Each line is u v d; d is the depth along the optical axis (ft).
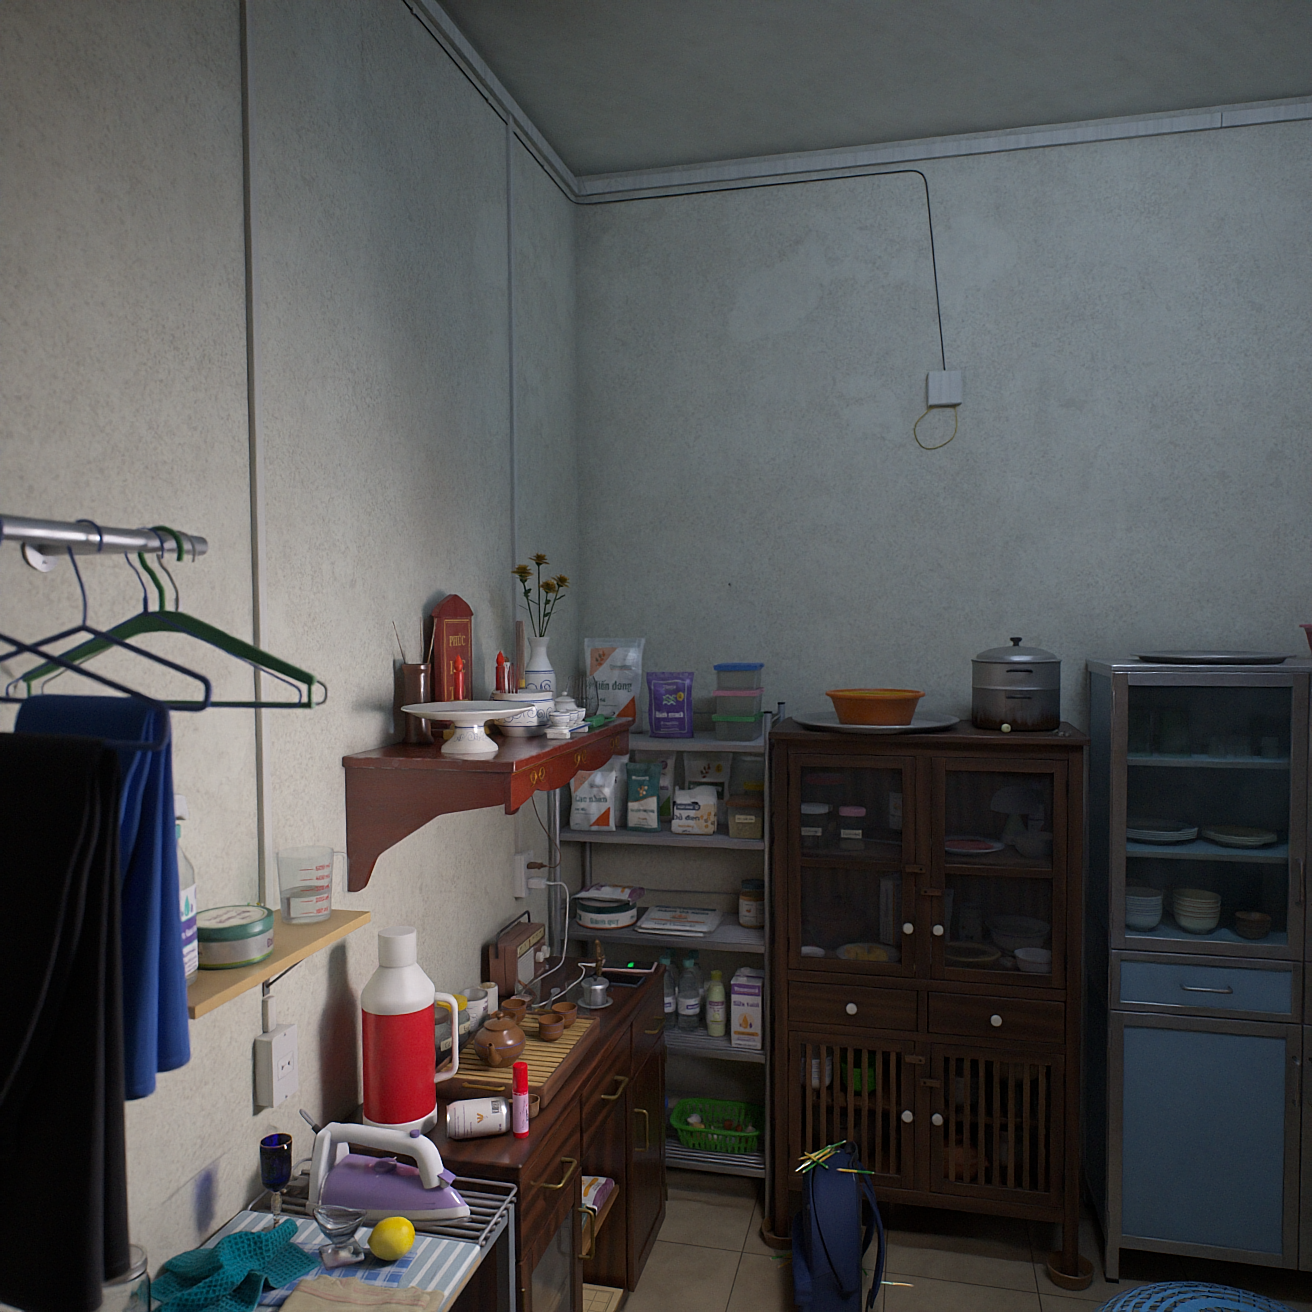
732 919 11.120
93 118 4.838
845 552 11.067
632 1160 8.826
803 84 9.601
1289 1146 8.934
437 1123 6.819
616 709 11.146
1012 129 10.504
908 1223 10.337
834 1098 9.842
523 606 10.135
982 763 9.387
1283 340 10.010
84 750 3.287
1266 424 10.074
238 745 5.888
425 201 8.092
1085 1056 10.578
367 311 7.248
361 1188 5.839
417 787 6.859
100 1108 3.408
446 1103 7.098
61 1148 3.386
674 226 11.354
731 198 11.196
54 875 3.248
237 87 5.858
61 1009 3.407
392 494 7.602
